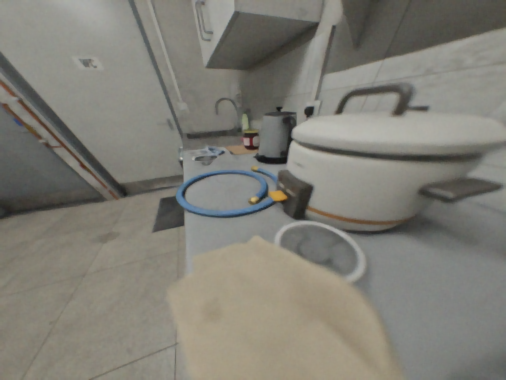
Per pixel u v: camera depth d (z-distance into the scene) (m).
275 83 0.794
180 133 1.582
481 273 0.186
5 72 0.995
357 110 0.465
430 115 0.158
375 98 0.414
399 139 0.136
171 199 1.791
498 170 0.276
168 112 1.513
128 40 1.131
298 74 0.634
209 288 0.180
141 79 1.293
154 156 1.759
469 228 0.252
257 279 0.171
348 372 0.114
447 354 0.128
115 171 1.735
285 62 0.681
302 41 0.577
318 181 0.209
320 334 0.131
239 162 0.618
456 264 0.198
